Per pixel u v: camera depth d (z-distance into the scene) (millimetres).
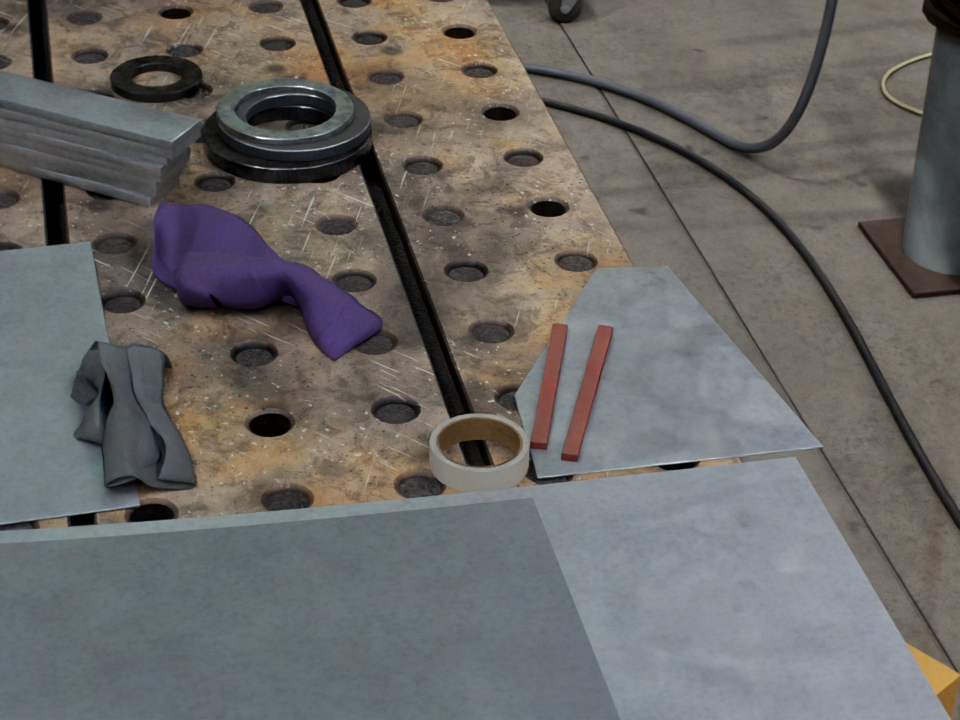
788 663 1706
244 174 2412
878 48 4740
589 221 2349
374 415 2010
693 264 3875
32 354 2080
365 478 1918
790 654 1715
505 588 1776
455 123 2555
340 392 2040
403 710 1640
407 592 1766
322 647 1700
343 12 2838
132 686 1646
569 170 2455
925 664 2617
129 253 2262
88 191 2385
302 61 2699
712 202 4086
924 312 3747
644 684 1679
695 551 1830
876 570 3105
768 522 1869
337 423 1994
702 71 4610
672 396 2044
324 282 2133
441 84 2649
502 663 1693
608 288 2219
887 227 3991
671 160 4236
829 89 4546
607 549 1829
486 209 2368
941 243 3817
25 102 2358
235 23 2798
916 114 4449
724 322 3701
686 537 1847
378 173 2464
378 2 2871
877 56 4702
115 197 2367
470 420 1962
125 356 2014
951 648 2957
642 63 4639
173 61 2661
